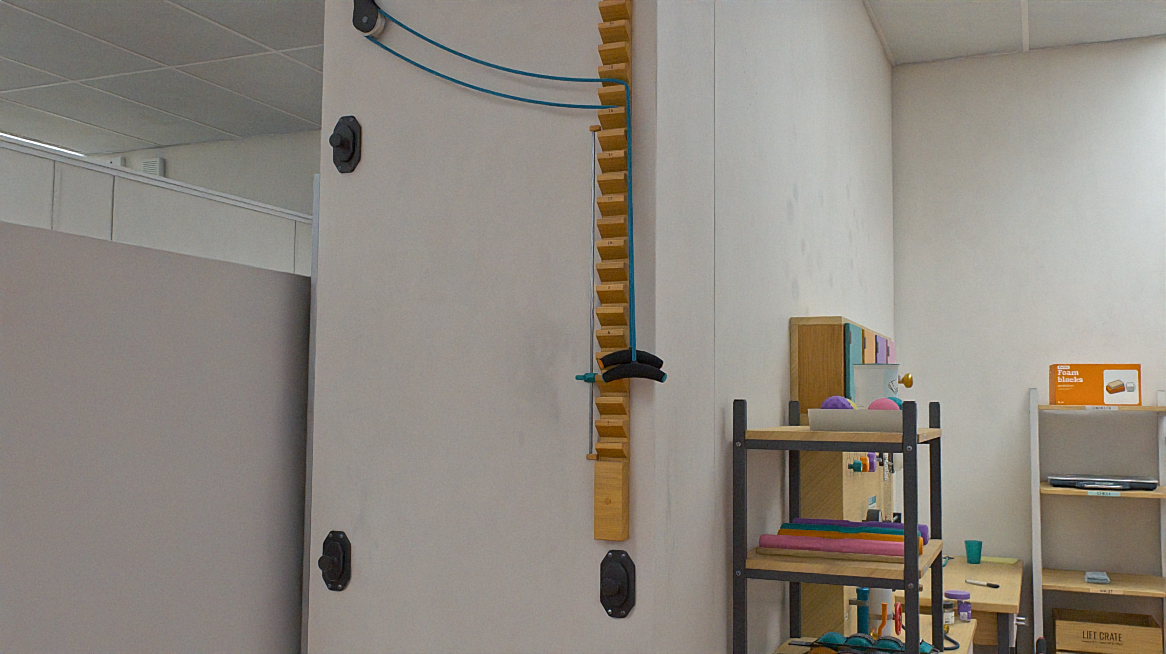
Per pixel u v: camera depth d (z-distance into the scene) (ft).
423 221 6.622
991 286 15.319
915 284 15.734
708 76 7.039
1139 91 14.736
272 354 6.856
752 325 7.997
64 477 5.360
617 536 5.855
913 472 6.756
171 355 6.045
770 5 8.741
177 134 20.694
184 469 6.123
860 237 12.958
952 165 15.642
